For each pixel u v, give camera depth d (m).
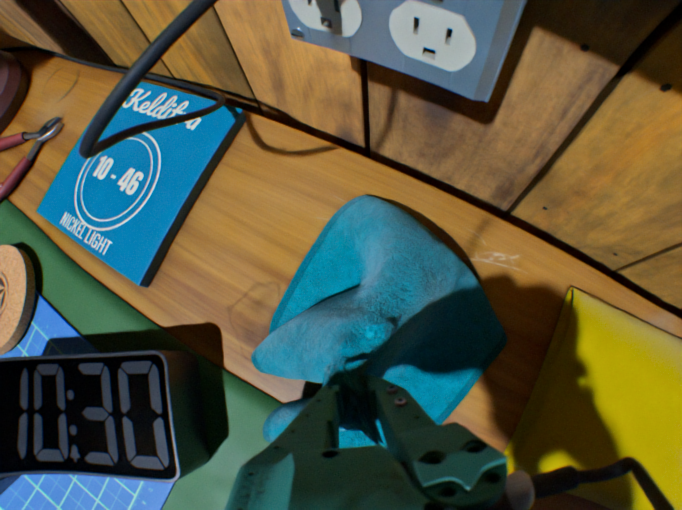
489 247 0.229
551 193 0.251
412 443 0.080
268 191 0.253
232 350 0.227
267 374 0.221
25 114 0.313
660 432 0.177
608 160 0.185
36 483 0.206
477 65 0.120
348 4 0.121
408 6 0.109
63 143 0.292
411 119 0.264
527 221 0.307
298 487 0.067
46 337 0.236
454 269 0.197
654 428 0.178
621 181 0.192
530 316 0.214
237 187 0.256
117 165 0.259
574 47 0.135
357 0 0.117
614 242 0.252
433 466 0.069
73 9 0.318
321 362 0.157
